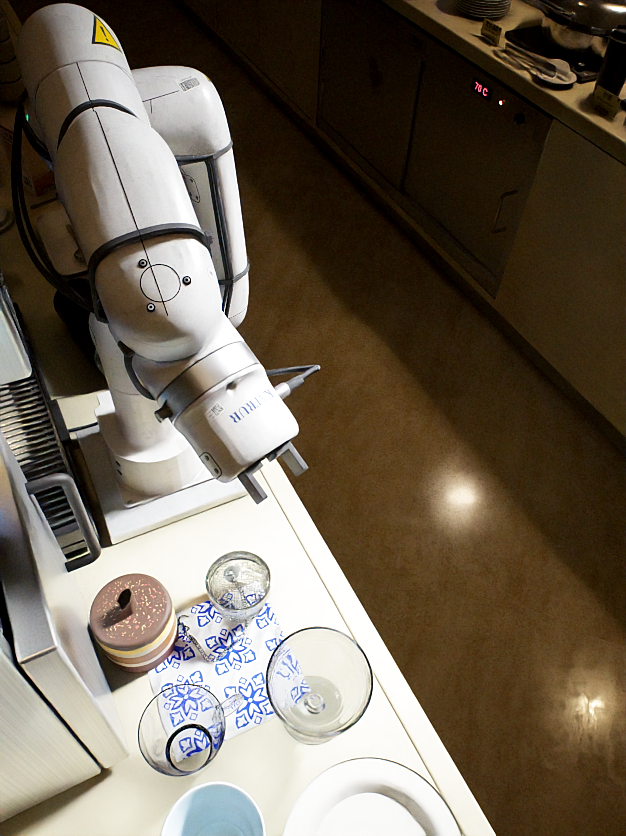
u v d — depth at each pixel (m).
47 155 0.563
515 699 1.618
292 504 0.888
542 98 1.895
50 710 0.513
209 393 0.446
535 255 2.128
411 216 2.700
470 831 0.654
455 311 2.538
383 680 0.744
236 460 0.455
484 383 2.299
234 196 0.656
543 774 1.514
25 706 0.485
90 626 0.749
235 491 0.878
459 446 2.116
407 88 2.454
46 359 1.040
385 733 0.709
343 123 2.949
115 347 0.693
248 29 3.491
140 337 0.413
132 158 0.418
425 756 0.696
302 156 3.230
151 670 0.740
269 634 0.772
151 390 0.469
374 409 2.201
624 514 1.977
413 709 0.726
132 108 0.484
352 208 2.959
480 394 2.265
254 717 0.713
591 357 2.055
